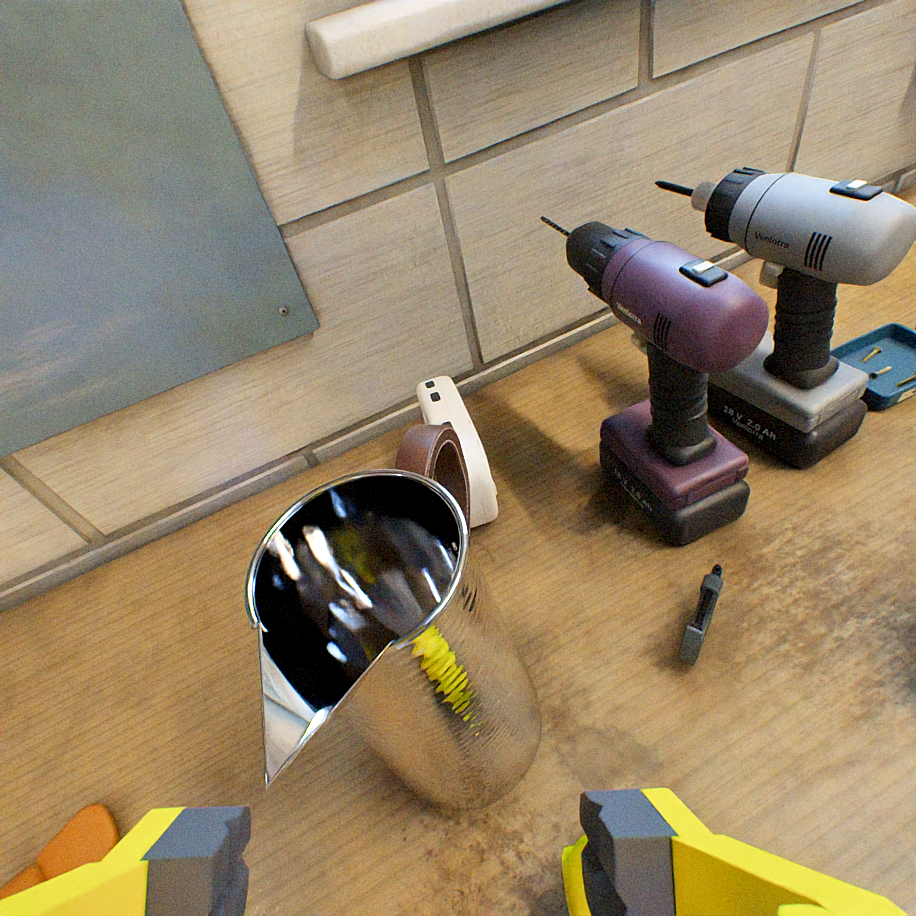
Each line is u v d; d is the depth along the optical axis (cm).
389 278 54.5
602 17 49.2
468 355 64.5
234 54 39.6
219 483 59.8
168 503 58.5
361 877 35.6
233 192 43.0
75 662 50.9
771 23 56.7
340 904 34.8
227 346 49.7
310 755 41.2
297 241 48.7
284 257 47.4
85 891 6.6
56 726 46.9
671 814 8.5
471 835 36.0
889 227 36.7
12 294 40.8
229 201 43.2
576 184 57.6
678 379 40.6
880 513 46.3
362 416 62.9
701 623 38.6
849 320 63.3
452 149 49.9
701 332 34.1
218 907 7.9
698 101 58.2
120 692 47.9
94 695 48.2
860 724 36.3
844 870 31.7
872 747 35.4
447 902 33.9
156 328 46.3
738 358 35.9
